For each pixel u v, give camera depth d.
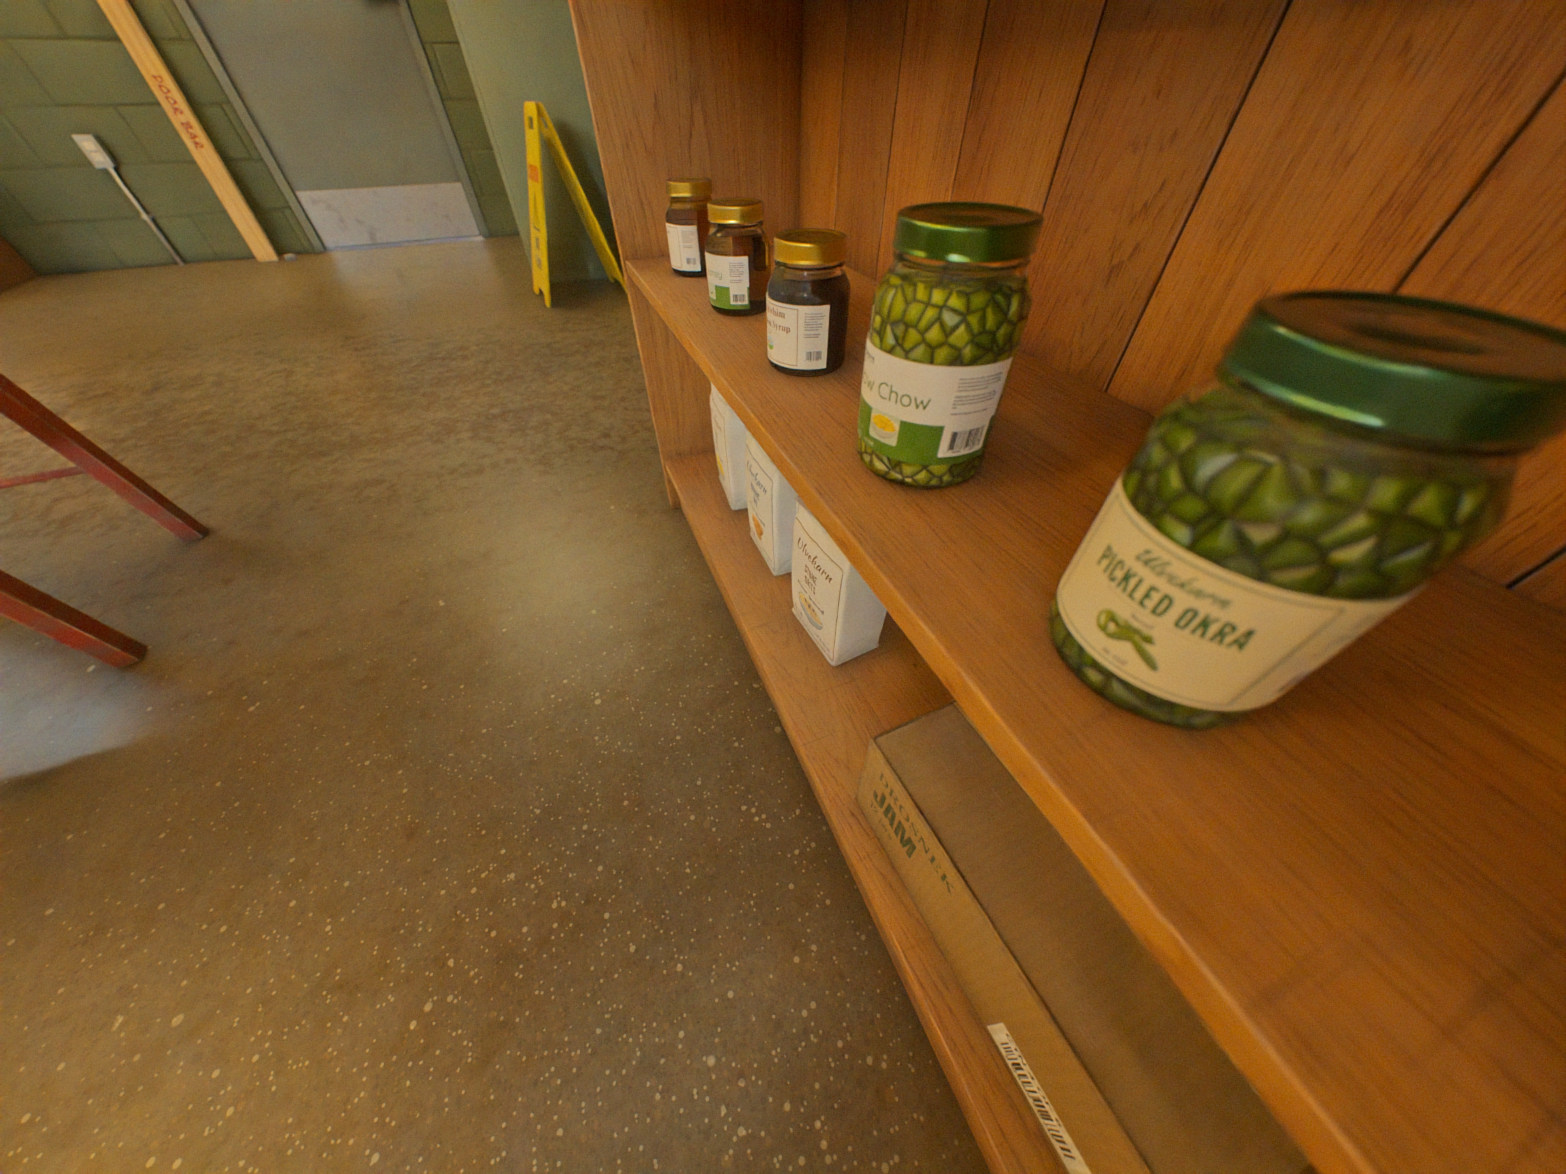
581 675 0.767
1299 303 0.142
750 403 0.398
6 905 0.556
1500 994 0.137
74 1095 0.450
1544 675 0.210
